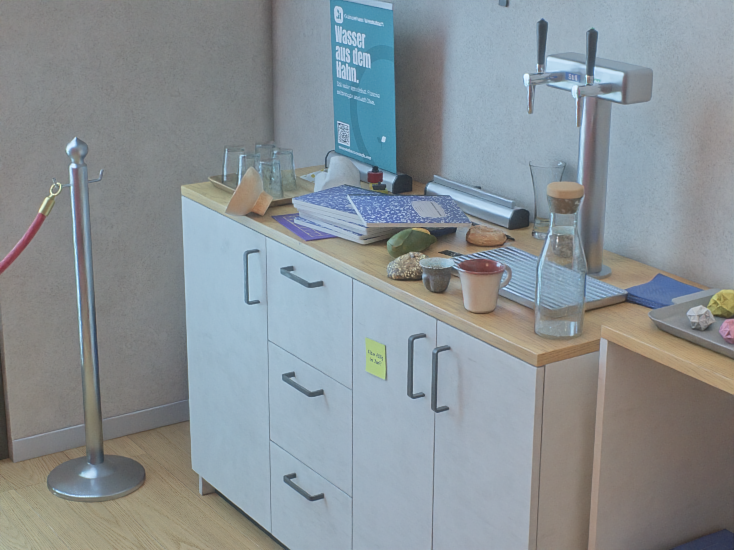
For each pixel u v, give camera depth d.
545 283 2.899
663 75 2.962
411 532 3.049
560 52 3.220
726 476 2.878
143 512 3.904
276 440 3.510
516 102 3.381
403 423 3.002
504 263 3.028
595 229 2.977
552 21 3.225
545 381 2.609
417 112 3.731
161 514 3.893
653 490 2.762
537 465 2.657
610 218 3.173
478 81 3.491
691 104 2.910
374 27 3.610
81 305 3.901
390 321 2.977
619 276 3.016
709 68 2.852
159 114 4.162
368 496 3.177
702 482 2.840
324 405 3.276
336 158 3.565
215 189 3.687
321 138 4.162
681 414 2.749
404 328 2.937
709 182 2.905
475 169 3.561
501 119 3.440
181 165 4.247
